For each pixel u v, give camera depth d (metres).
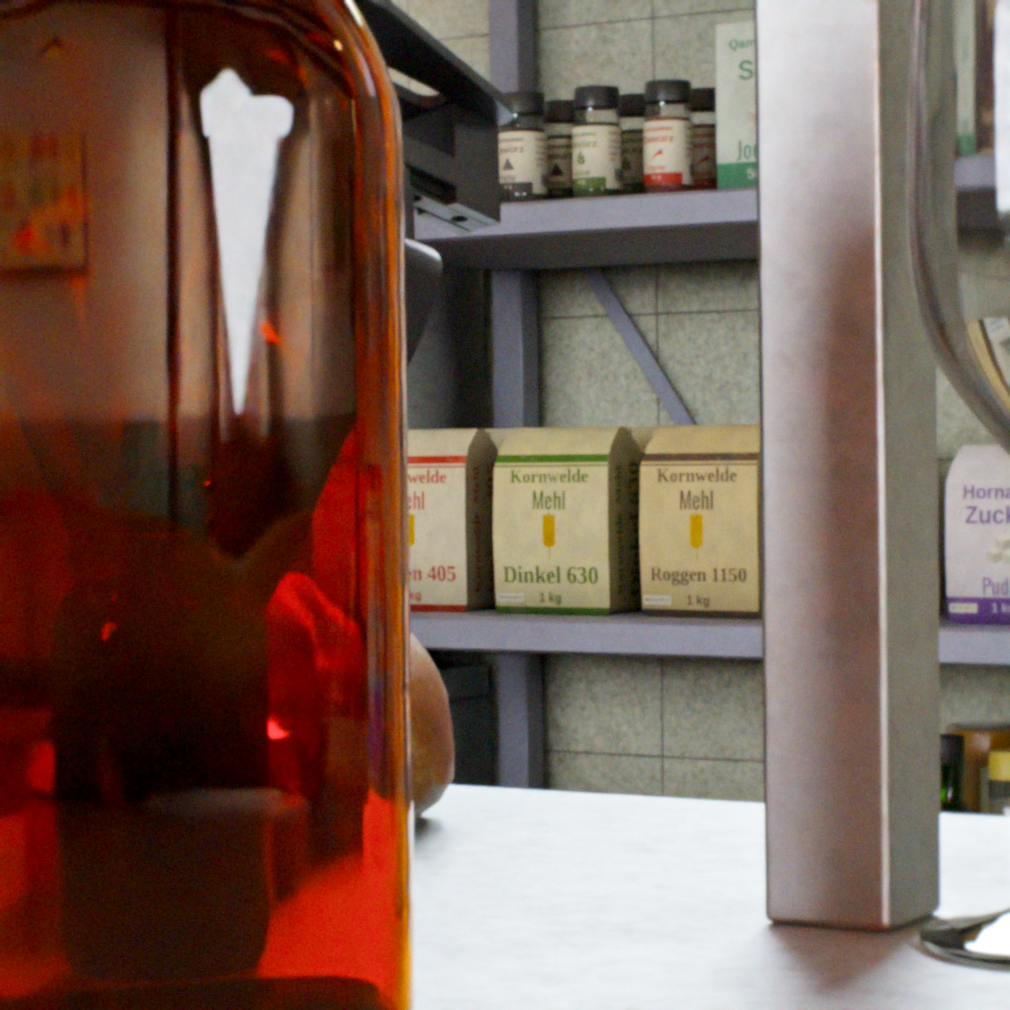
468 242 2.568
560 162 2.619
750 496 2.444
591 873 0.644
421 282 0.560
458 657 3.077
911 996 0.497
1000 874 0.633
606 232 2.467
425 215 0.594
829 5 0.560
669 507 2.486
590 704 2.993
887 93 0.558
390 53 0.570
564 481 2.542
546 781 3.024
